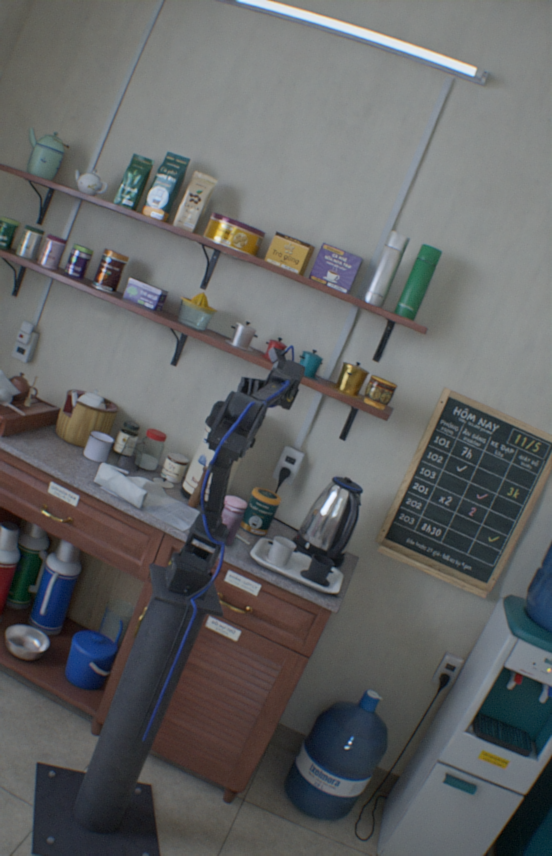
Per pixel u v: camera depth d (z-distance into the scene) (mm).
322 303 2475
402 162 2359
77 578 2637
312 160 2420
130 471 2459
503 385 2382
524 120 2256
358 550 2553
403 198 2361
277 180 2454
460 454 2428
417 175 2355
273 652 2133
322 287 2253
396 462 2488
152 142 2528
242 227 2298
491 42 2241
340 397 2284
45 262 2500
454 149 2318
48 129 2605
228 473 1612
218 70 2446
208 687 2205
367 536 2540
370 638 2583
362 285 2426
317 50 2366
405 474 2477
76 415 2453
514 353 2362
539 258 2306
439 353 2414
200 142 2492
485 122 2284
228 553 2124
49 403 2592
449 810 2157
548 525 2404
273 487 2589
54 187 2398
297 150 2426
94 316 2653
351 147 2388
